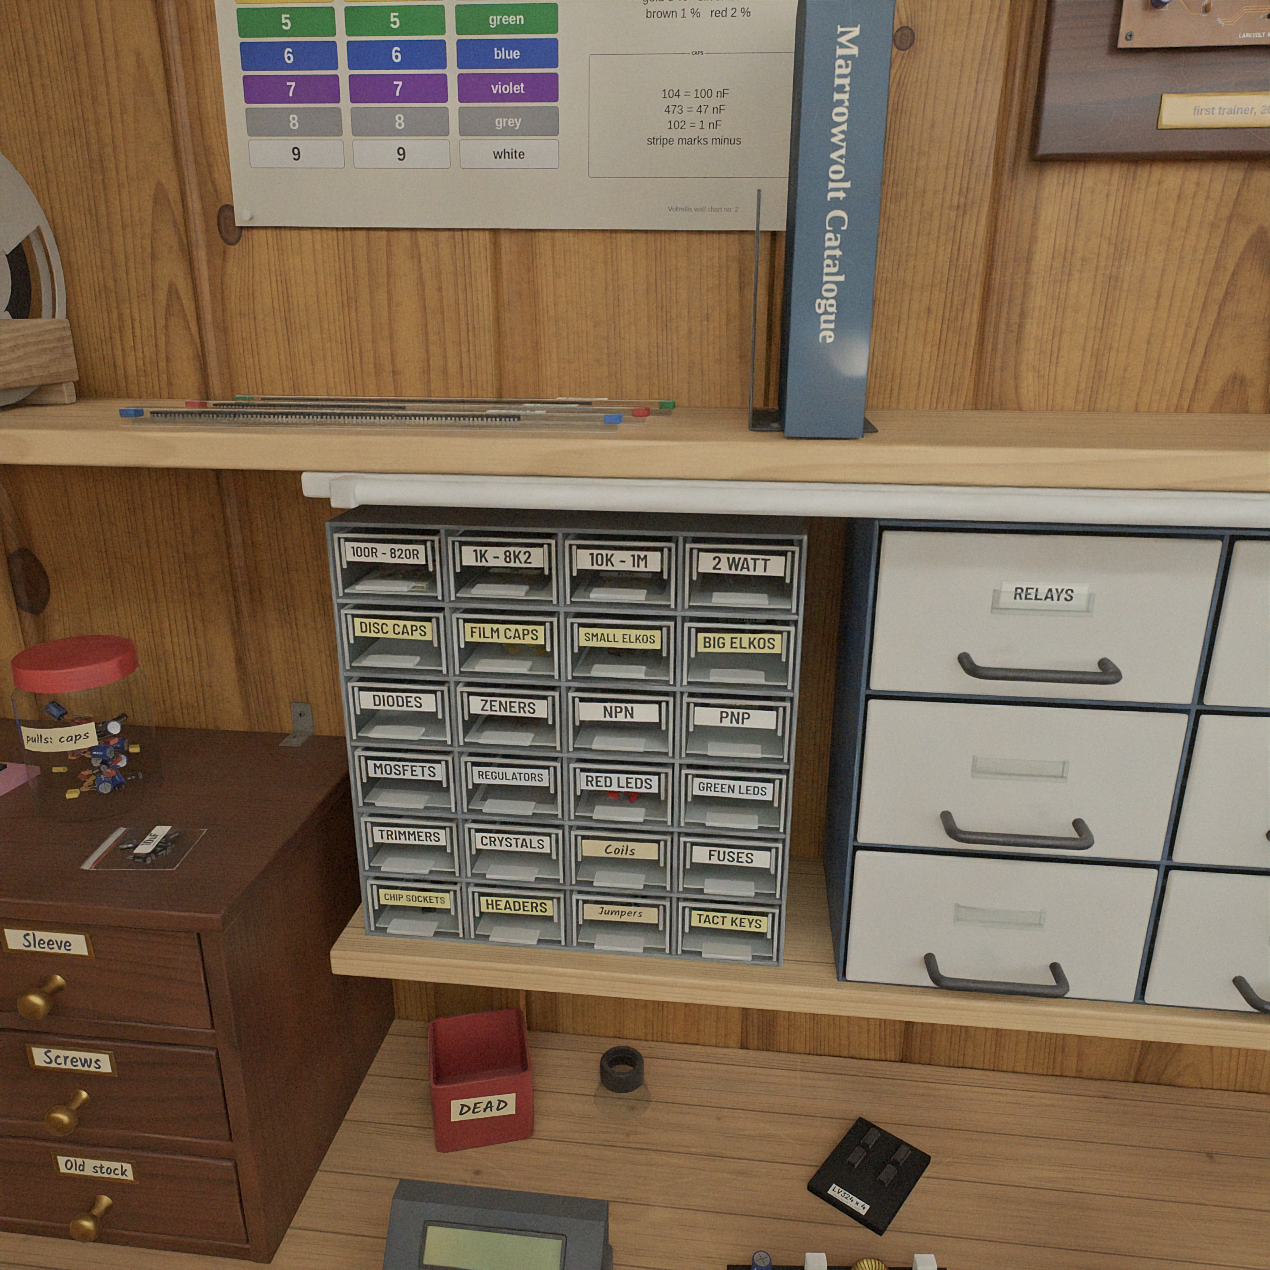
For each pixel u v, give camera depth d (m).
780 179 0.658
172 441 0.560
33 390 0.702
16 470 0.797
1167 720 0.579
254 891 0.626
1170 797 0.593
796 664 0.610
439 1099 0.756
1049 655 0.575
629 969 0.679
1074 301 0.664
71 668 0.660
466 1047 0.838
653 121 0.658
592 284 0.698
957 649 0.580
